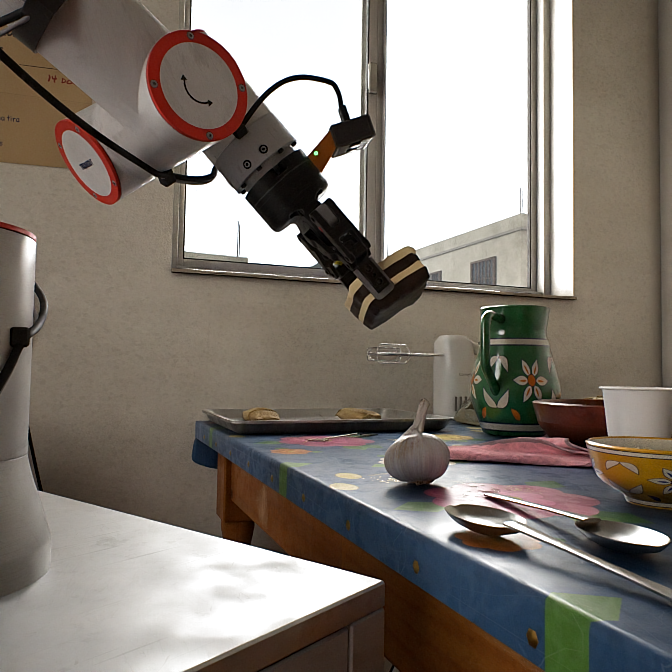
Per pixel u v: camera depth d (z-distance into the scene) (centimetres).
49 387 116.3
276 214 61.1
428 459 53.6
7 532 35.9
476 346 135.9
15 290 38.0
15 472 37.9
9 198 115.4
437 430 108.2
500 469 65.5
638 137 170.8
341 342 137.4
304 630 32.7
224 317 128.5
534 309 98.5
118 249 121.7
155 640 29.7
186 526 124.0
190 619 32.2
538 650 28.4
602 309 163.7
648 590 29.3
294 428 97.8
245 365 129.6
